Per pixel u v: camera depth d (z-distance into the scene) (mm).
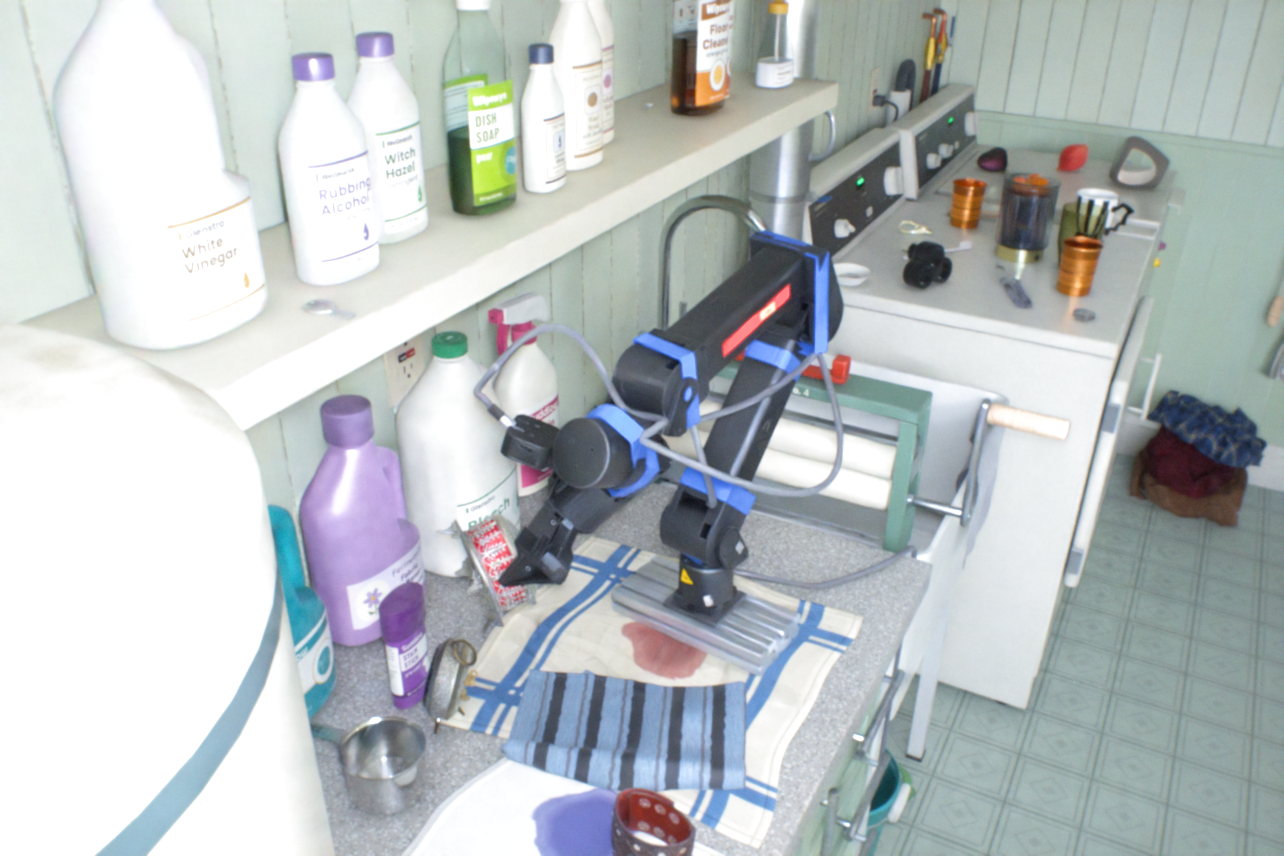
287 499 1181
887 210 2565
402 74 1182
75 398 497
